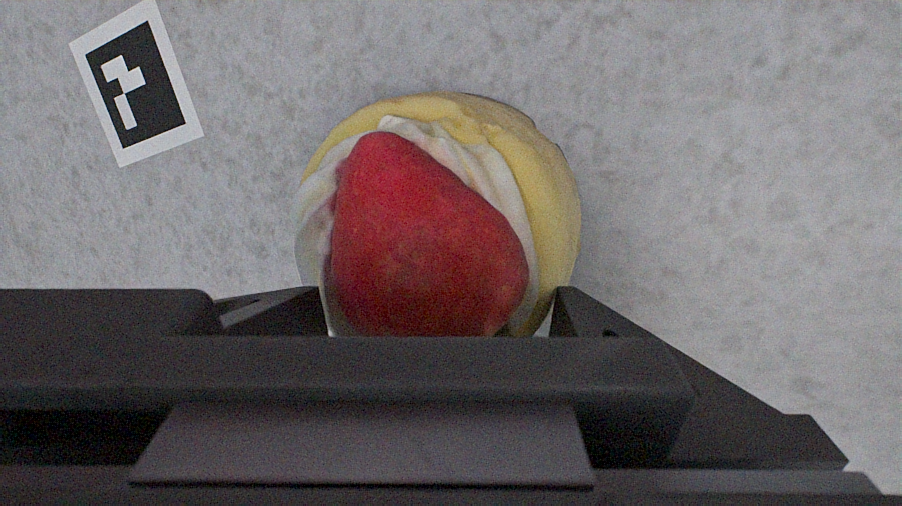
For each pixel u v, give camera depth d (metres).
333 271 0.087
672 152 0.115
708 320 0.124
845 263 0.110
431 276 0.072
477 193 0.079
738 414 0.067
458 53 0.124
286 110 0.146
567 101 0.119
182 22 0.149
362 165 0.080
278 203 0.158
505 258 0.077
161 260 0.185
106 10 0.157
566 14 0.113
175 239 0.179
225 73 0.149
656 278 0.125
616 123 0.117
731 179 0.112
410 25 0.126
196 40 0.149
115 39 0.159
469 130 0.089
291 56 0.140
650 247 0.123
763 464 0.061
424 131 0.084
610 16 0.110
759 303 0.119
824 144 0.104
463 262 0.074
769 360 0.122
